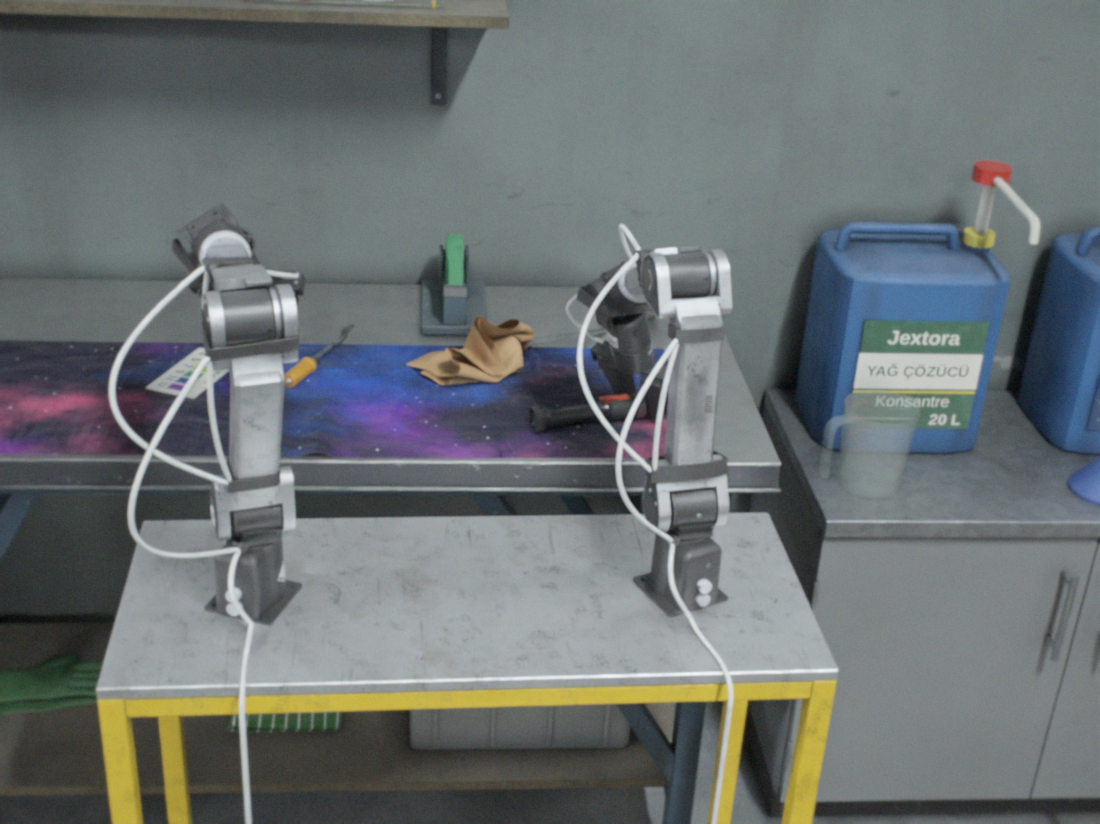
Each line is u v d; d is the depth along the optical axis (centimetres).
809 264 253.4
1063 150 246.9
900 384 236.1
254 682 160.1
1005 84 240.6
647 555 187.0
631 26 231.7
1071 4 235.1
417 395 210.6
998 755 249.2
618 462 162.1
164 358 217.5
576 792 262.3
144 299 237.1
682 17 231.6
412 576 180.1
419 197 242.5
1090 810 263.8
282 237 244.1
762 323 258.2
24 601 274.5
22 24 224.7
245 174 238.5
